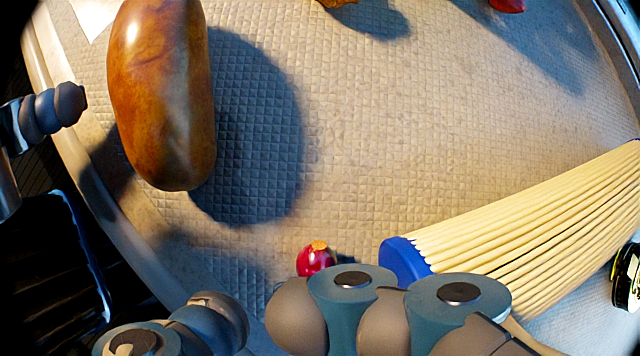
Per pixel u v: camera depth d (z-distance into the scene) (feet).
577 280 0.354
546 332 0.587
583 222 0.358
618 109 0.648
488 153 0.553
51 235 1.134
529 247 0.344
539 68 0.583
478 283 0.194
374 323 0.187
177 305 0.468
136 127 0.313
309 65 0.503
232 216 0.483
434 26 0.540
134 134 0.318
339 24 0.511
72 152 0.436
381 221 0.519
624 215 0.370
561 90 0.595
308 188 0.501
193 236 0.472
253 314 0.485
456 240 0.369
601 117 0.626
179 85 0.322
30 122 0.286
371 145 0.517
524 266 0.335
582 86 0.612
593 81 0.624
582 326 0.617
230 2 0.482
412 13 0.533
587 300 0.616
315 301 0.211
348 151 0.511
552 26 0.600
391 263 0.418
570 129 0.597
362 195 0.514
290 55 0.498
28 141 0.298
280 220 0.494
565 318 0.600
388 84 0.523
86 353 3.035
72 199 1.425
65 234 1.264
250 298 0.485
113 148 0.453
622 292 0.592
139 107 0.304
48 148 3.017
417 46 0.533
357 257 0.512
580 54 0.618
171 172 0.360
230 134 0.483
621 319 0.668
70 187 3.097
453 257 0.349
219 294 0.303
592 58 0.629
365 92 0.517
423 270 0.339
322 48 0.506
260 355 0.489
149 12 0.289
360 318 0.198
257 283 0.487
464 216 0.424
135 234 0.465
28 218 0.982
